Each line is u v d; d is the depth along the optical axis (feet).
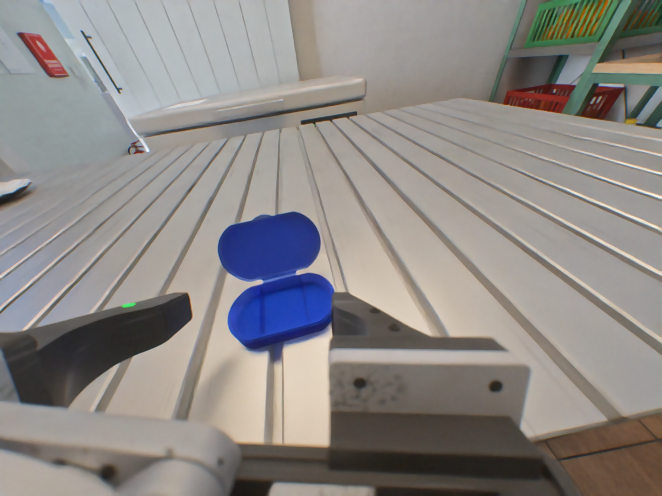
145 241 0.900
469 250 0.636
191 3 3.312
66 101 6.355
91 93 7.198
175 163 1.755
